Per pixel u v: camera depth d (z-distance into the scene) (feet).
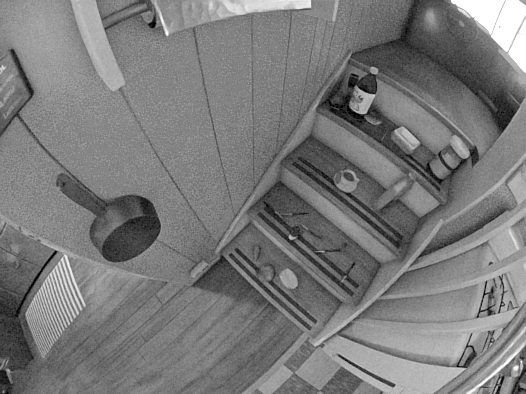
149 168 1.189
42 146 0.524
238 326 3.225
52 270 3.390
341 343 2.027
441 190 1.846
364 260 2.654
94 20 0.244
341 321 2.356
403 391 0.741
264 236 3.514
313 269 2.623
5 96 0.191
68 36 0.336
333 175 2.684
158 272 2.182
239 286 3.621
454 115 1.789
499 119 2.526
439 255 1.498
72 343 2.491
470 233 1.398
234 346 3.021
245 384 2.617
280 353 2.948
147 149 1.083
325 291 2.997
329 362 2.793
